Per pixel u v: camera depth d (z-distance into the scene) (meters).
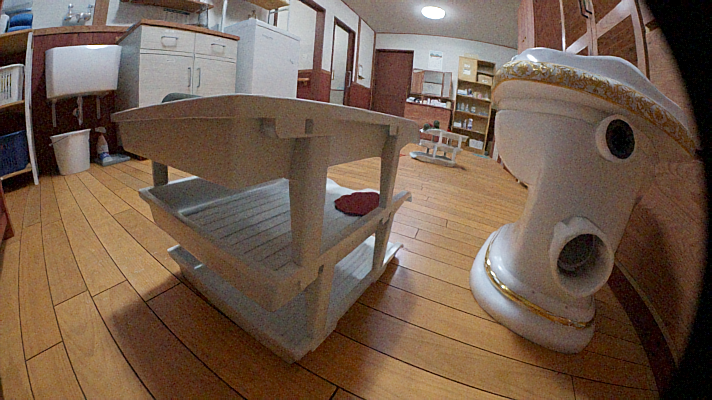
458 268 0.480
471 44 3.635
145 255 0.445
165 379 0.224
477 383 0.230
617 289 0.323
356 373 0.262
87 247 0.436
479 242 0.601
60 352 0.203
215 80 1.499
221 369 0.253
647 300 0.174
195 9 1.510
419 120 4.495
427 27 3.693
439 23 3.351
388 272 0.462
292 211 0.172
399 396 0.230
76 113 1.095
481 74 3.663
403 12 3.293
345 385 0.247
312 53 3.396
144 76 1.087
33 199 0.661
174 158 0.168
